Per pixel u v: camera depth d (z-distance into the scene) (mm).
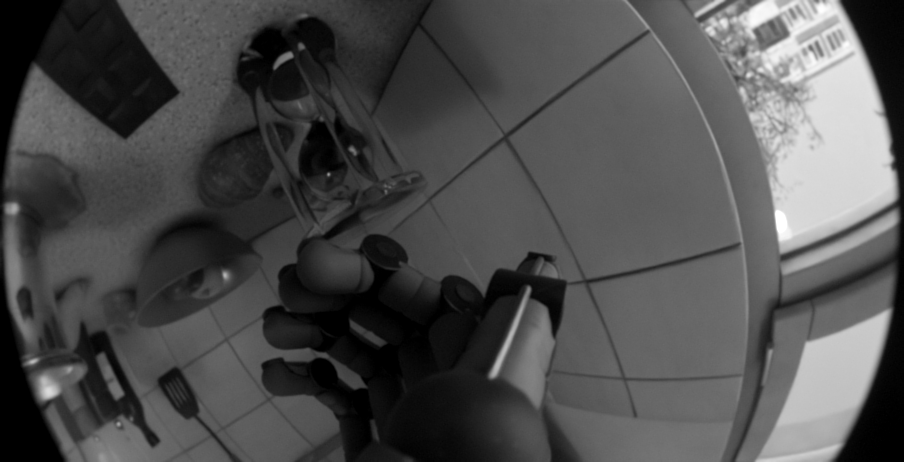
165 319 209
